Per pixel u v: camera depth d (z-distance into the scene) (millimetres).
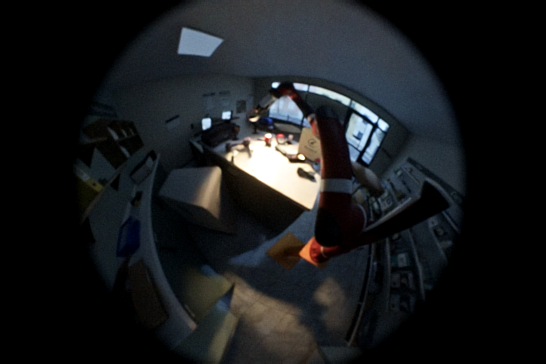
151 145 604
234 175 771
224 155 738
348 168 164
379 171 1385
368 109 793
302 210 541
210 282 287
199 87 887
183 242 490
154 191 419
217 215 608
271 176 609
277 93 382
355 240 164
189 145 1778
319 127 226
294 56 456
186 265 257
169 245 254
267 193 656
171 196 410
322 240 176
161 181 714
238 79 1546
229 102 2063
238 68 935
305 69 837
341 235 145
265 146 884
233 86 1665
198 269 337
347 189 160
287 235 1137
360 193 1170
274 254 928
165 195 392
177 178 545
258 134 1115
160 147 881
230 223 908
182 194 456
